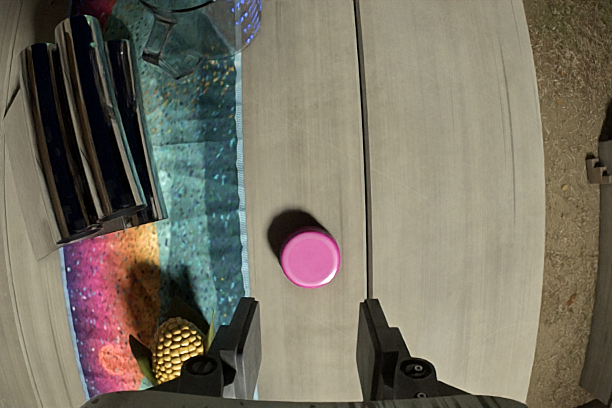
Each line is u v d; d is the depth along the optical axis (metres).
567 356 1.155
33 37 0.227
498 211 0.237
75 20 0.168
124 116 0.199
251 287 0.234
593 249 1.147
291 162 0.233
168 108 0.230
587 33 1.130
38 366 0.232
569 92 1.132
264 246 0.234
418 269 0.236
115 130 0.176
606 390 0.971
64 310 0.232
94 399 0.056
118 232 0.231
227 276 0.233
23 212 0.225
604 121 1.138
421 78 0.234
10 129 0.218
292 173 0.233
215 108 0.230
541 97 1.130
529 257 0.238
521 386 0.240
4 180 0.232
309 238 0.218
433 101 0.234
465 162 0.235
